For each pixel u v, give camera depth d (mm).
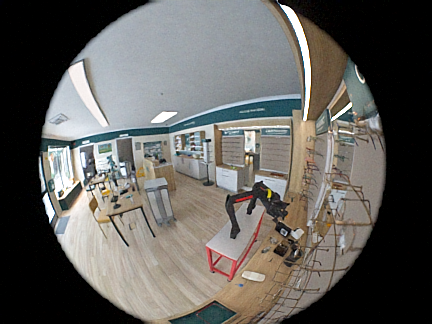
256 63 984
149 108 2622
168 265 959
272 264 456
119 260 717
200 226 1867
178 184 3982
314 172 990
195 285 693
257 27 329
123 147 6269
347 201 146
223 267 985
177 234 1625
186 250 1288
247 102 2669
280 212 734
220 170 3382
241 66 1117
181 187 3710
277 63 857
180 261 1066
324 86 248
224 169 3259
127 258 835
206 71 1281
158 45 546
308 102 521
